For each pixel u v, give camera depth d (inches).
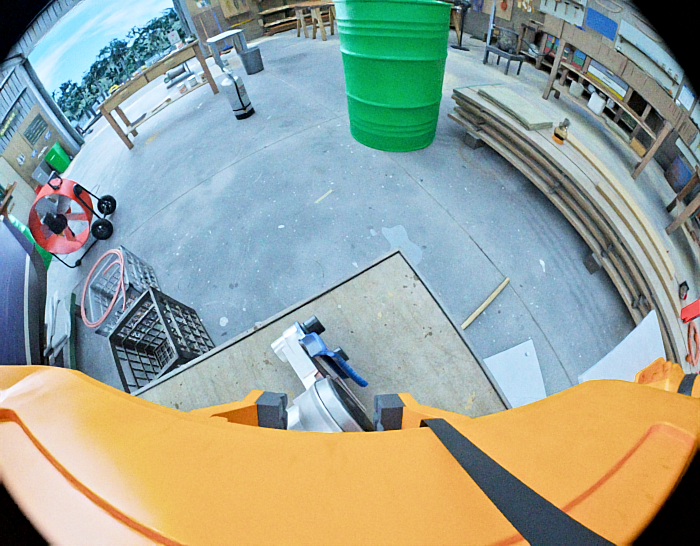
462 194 44.88
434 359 6.23
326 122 60.91
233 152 60.48
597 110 47.51
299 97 71.41
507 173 46.63
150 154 73.65
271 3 140.18
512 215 41.56
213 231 48.08
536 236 38.93
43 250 56.25
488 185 45.40
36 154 95.09
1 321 11.59
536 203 42.27
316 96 70.11
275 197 49.73
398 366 6.29
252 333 7.17
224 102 81.68
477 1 92.25
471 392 5.67
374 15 24.49
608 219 25.73
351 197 47.17
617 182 27.48
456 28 93.73
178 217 52.13
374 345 6.62
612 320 28.53
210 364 6.83
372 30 27.38
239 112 66.56
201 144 66.77
